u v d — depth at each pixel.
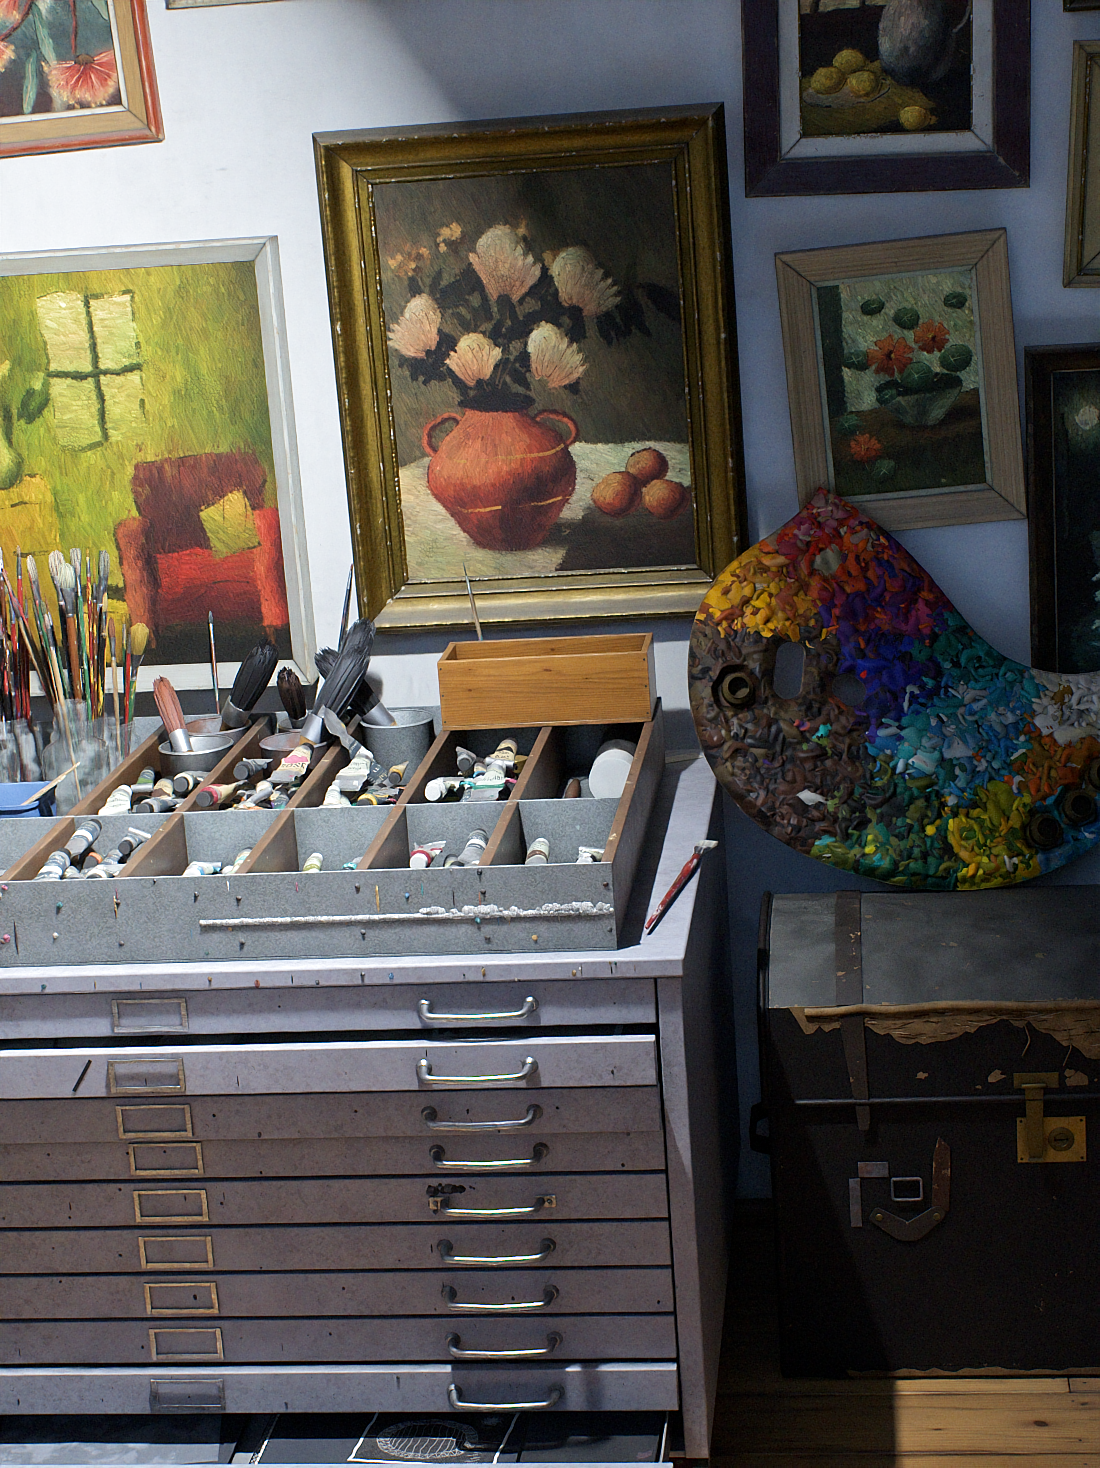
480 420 3.600
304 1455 2.940
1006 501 3.552
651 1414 2.974
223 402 3.629
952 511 3.562
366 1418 3.013
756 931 3.770
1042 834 3.485
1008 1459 3.138
